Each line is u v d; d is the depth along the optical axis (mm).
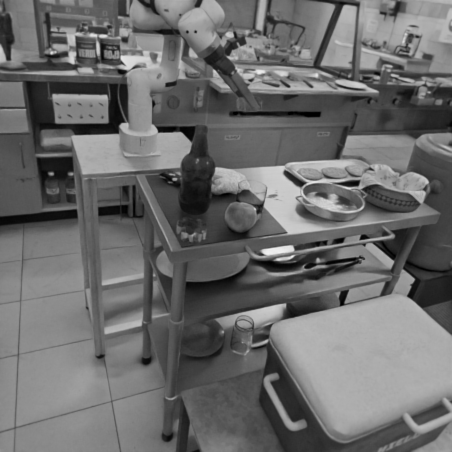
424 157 1388
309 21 6824
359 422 731
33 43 5937
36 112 2561
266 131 2657
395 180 1346
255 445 940
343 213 1093
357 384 799
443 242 1442
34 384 1497
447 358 889
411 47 4745
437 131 3416
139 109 1291
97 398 1479
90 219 1280
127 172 1248
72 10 2195
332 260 1390
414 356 882
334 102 2739
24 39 5867
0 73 1887
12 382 1493
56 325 1754
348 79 2818
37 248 2206
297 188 1286
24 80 1941
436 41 4654
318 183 1249
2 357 1581
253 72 2663
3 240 2232
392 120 3154
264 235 1008
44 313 1805
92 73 2056
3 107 1986
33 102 2524
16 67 1944
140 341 1733
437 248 1457
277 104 2571
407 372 841
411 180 1306
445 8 4509
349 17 5928
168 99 2255
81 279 2031
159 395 1520
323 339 894
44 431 1352
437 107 3242
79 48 2188
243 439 949
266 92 2291
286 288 1264
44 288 1943
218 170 1280
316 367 823
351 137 4763
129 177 1262
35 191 2252
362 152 4327
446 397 821
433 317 1568
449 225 1403
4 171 2130
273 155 2785
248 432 966
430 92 2984
